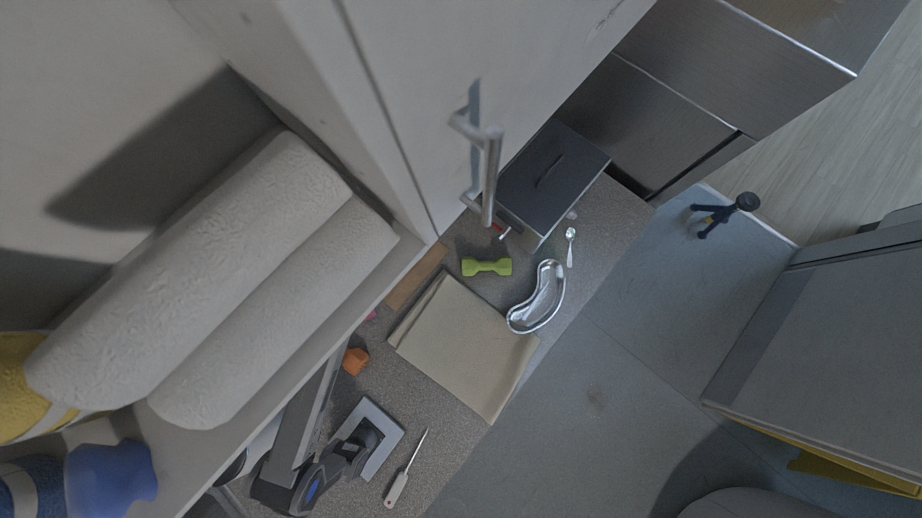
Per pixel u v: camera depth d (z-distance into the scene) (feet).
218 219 0.748
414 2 0.405
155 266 0.720
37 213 0.891
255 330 0.869
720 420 5.292
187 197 1.198
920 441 2.815
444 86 0.580
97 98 0.834
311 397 1.349
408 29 0.427
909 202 6.157
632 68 2.239
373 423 2.635
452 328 2.795
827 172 6.340
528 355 2.655
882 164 6.360
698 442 5.219
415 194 0.789
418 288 2.952
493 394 2.650
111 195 1.002
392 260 1.136
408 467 2.571
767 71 1.730
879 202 6.167
